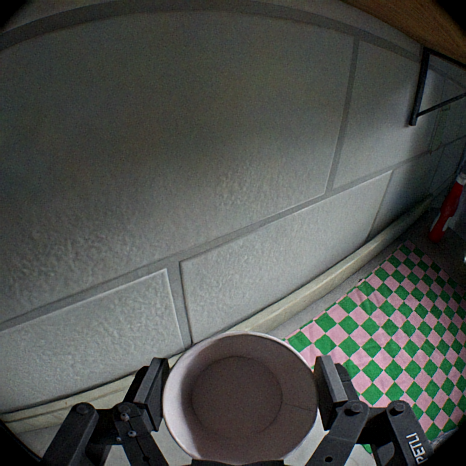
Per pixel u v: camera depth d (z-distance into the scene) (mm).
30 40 95
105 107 153
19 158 133
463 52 168
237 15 158
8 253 159
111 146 171
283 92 225
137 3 120
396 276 547
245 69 192
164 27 140
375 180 440
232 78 191
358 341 431
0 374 204
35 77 112
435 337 414
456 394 302
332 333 447
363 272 559
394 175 486
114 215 203
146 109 170
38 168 146
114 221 206
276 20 175
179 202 234
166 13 134
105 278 232
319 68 228
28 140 131
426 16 115
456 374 336
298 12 180
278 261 392
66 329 237
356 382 369
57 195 165
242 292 385
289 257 404
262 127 236
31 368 232
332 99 263
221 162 234
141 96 163
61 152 151
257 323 402
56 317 221
